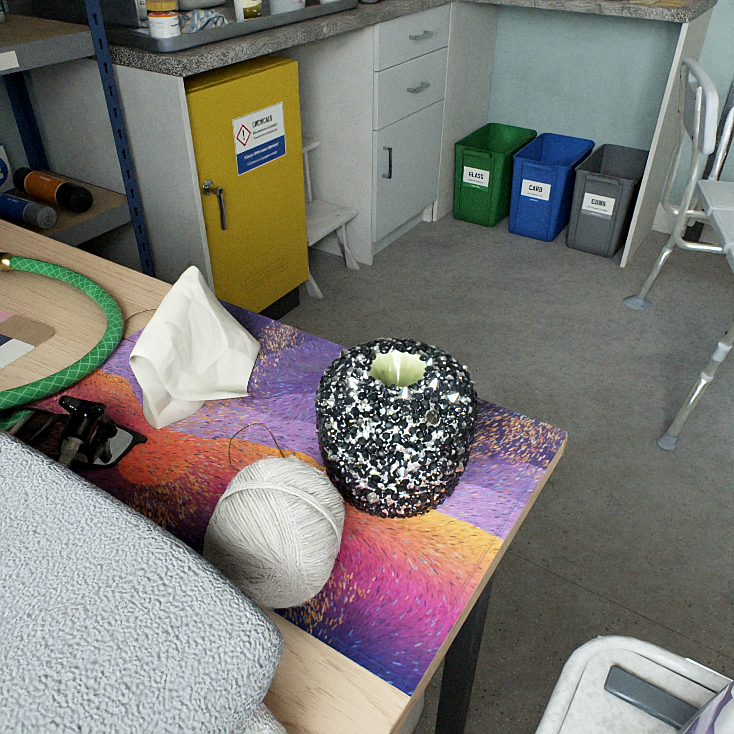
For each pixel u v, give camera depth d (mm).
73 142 1835
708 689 375
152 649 283
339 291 2445
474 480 526
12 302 739
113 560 311
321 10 1905
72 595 296
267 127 1862
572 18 2657
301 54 2301
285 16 1790
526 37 2787
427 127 2587
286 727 374
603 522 1582
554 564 1485
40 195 1681
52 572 307
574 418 1884
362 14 1974
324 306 2360
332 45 2218
